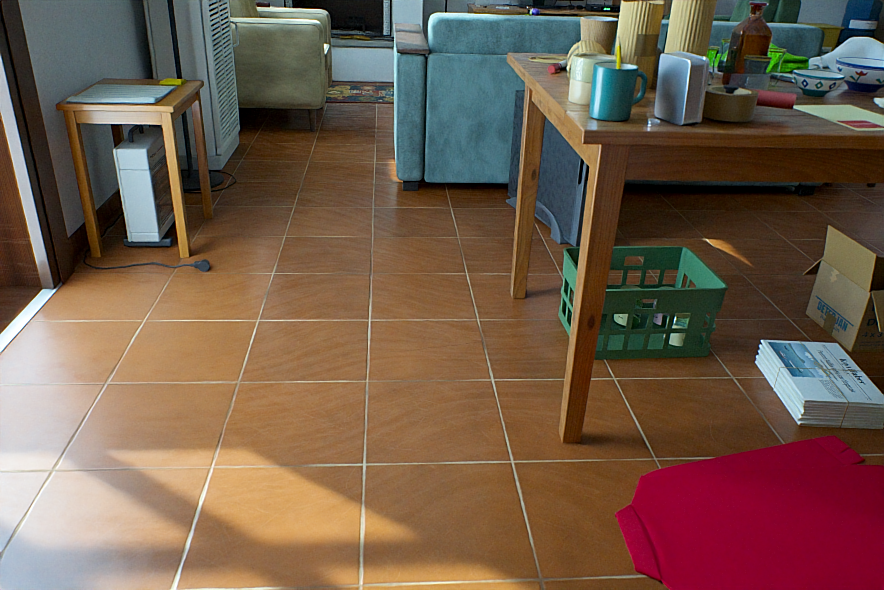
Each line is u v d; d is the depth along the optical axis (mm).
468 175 3231
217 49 3321
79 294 2268
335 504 1486
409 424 1735
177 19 3129
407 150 3160
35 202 2154
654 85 1711
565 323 2179
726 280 2536
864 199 3405
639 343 2115
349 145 3920
